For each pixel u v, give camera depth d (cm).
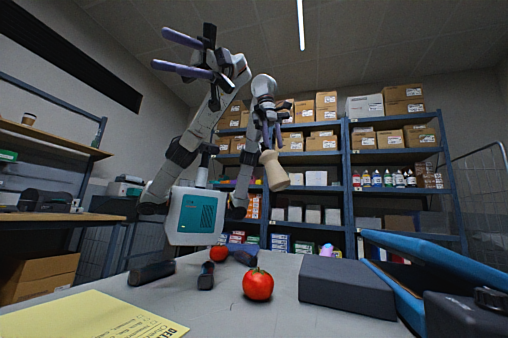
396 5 166.4
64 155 176.3
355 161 228.8
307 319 26.4
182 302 28.4
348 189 186.8
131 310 24.8
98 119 201.2
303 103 232.9
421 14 171.9
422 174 173.7
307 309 29.3
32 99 156.3
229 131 251.2
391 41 199.4
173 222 90.2
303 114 228.9
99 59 205.2
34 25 162.5
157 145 281.3
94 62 204.0
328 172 245.3
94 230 200.3
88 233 194.9
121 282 34.0
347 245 174.6
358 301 29.2
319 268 37.4
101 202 191.1
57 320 21.6
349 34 195.4
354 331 24.4
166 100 298.6
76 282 185.0
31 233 155.6
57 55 177.1
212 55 38.0
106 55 212.2
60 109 173.5
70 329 20.2
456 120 216.1
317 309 29.5
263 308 28.5
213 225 98.6
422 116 183.6
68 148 179.2
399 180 179.2
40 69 160.9
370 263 46.5
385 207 215.5
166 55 240.6
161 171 75.6
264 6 175.4
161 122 288.7
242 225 262.8
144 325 21.9
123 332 20.4
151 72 271.1
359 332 24.2
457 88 224.3
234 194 104.9
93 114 199.5
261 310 27.9
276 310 28.2
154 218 275.7
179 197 93.4
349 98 215.7
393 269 42.0
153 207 86.5
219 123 265.5
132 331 20.7
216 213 100.9
